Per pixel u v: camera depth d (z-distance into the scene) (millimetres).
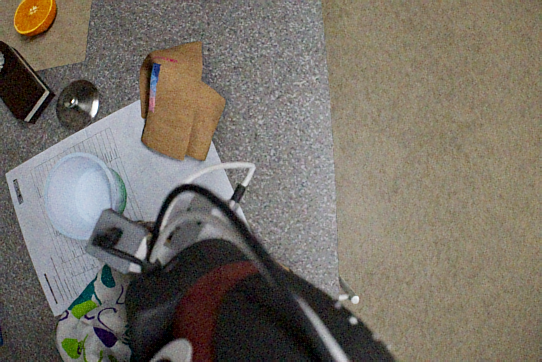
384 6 1373
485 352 1230
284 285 112
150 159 406
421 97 1334
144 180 403
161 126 374
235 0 425
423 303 1256
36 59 419
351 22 1365
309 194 402
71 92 407
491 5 1381
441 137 1319
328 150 407
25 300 388
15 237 396
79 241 396
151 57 365
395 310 1255
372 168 1307
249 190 402
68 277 391
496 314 1246
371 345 123
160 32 421
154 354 183
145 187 402
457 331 1242
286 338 119
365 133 1320
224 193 402
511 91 1339
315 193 402
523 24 1373
